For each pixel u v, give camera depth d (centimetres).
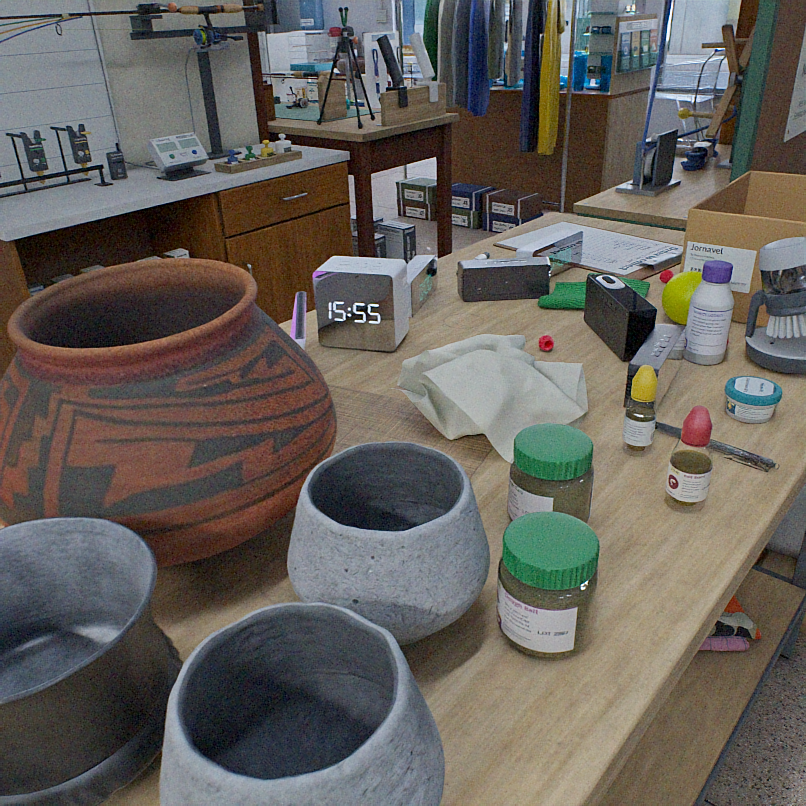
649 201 178.1
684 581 60.3
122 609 50.3
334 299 100.1
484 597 59.5
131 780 42.3
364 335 101.3
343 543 48.1
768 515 67.4
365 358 100.3
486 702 50.6
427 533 47.8
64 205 214.2
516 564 51.0
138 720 42.8
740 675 133.6
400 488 60.3
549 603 50.9
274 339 62.1
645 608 57.8
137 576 46.4
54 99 234.5
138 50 252.1
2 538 47.4
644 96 485.4
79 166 246.4
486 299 117.4
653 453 77.1
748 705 129.8
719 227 103.0
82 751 40.3
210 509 54.6
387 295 97.6
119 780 41.7
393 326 99.5
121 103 252.8
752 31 203.8
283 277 268.7
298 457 59.2
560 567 49.8
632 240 142.2
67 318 65.7
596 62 471.8
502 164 520.1
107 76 245.1
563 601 51.0
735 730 125.5
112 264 264.2
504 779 45.6
